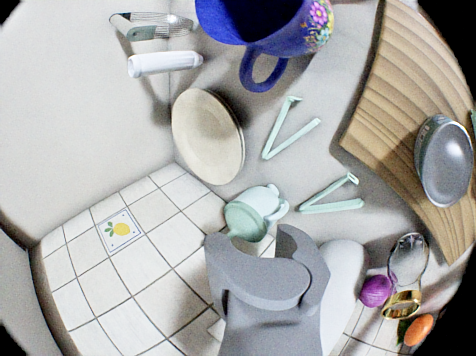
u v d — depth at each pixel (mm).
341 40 103
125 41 225
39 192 223
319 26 68
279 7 116
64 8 73
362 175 160
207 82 277
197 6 86
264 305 72
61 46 131
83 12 113
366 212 170
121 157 377
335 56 120
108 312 183
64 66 162
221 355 51
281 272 91
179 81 329
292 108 196
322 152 193
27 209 200
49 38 97
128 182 432
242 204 243
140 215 364
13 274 87
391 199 134
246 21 128
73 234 288
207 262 125
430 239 76
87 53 184
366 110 116
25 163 174
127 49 240
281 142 234
